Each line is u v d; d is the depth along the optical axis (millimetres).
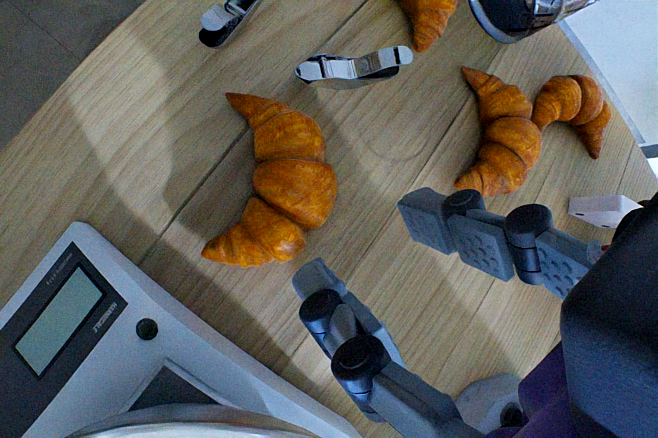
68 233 218
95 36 976
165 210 265
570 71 425
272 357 290
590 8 1171
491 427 308
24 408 185
